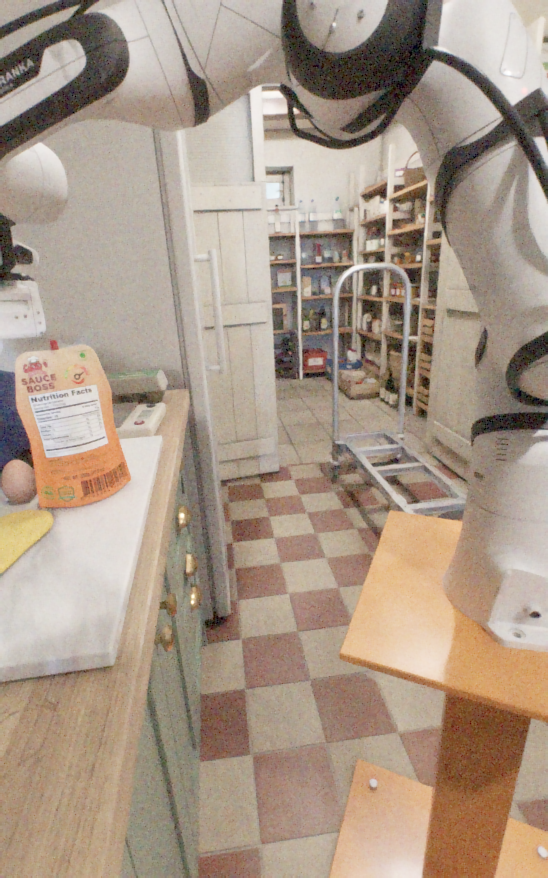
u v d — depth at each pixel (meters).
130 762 0.303
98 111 0.416
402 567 0.635
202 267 2.258
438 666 0.477
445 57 0.302
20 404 0.518
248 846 0.985
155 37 0.396
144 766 0.534
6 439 0.626
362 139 0.406
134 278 1.158
